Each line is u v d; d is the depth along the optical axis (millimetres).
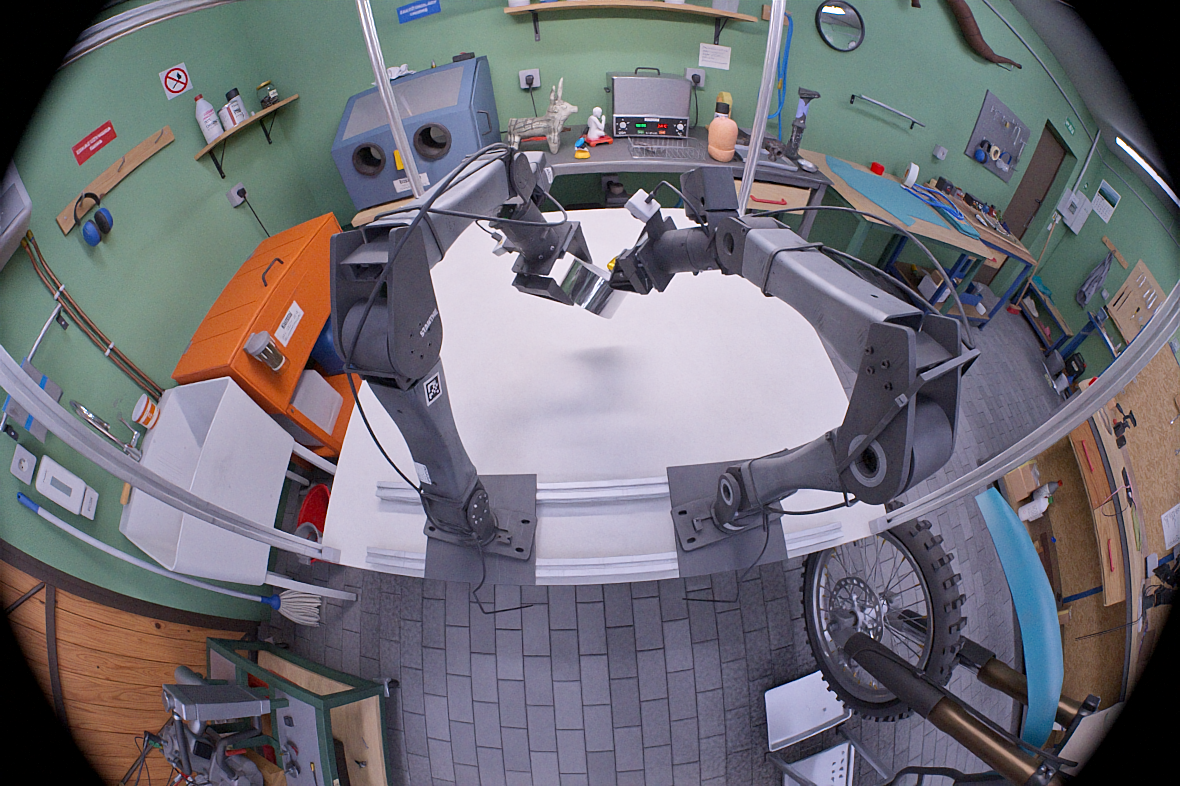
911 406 144
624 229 1032
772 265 261
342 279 232
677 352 752
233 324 719
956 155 1071
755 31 878
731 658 943
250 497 667
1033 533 740
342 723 647
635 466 616
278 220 1211
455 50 970
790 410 660
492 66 1070
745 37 916
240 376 680
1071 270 1045
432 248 256
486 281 918
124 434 450
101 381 354
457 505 392
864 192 1099
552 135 1045
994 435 1255
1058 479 725
